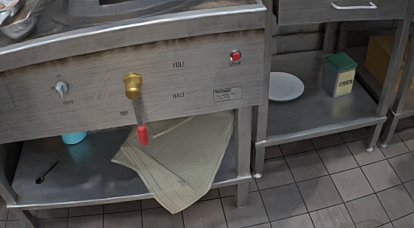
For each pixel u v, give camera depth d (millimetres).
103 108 804
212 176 1085
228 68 792
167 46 731
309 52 1651
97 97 781
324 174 1280
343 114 1258
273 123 1249
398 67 1074
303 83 1439
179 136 1245
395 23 1644
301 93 1343
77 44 667
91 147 1229
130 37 681
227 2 778
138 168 1116
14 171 1190
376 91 1361
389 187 1182
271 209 1176
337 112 1271
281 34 1593
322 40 1650
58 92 717
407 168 1243
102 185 1080
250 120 933
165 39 699
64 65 713
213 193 1257
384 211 1097
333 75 1298
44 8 894
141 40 690
